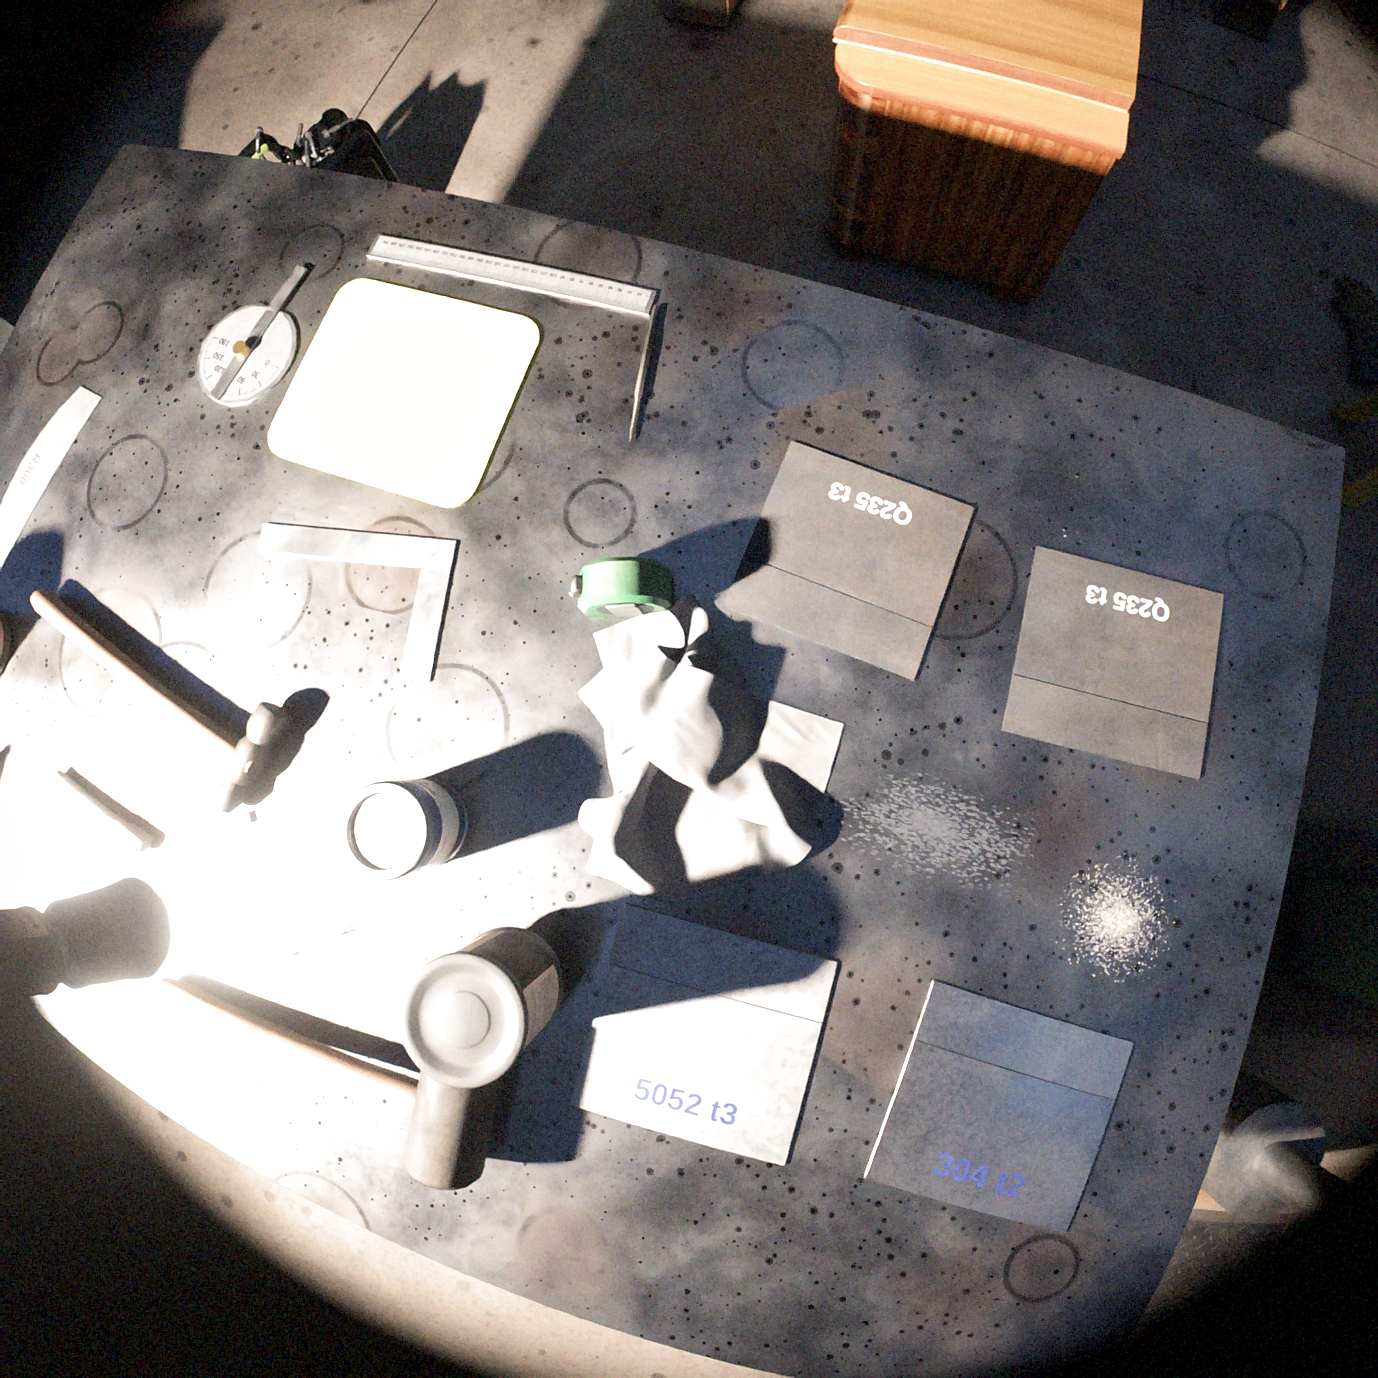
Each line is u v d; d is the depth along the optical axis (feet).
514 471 2.213
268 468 2.226
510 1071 1.835
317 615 2.118
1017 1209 1.734
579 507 2.185
